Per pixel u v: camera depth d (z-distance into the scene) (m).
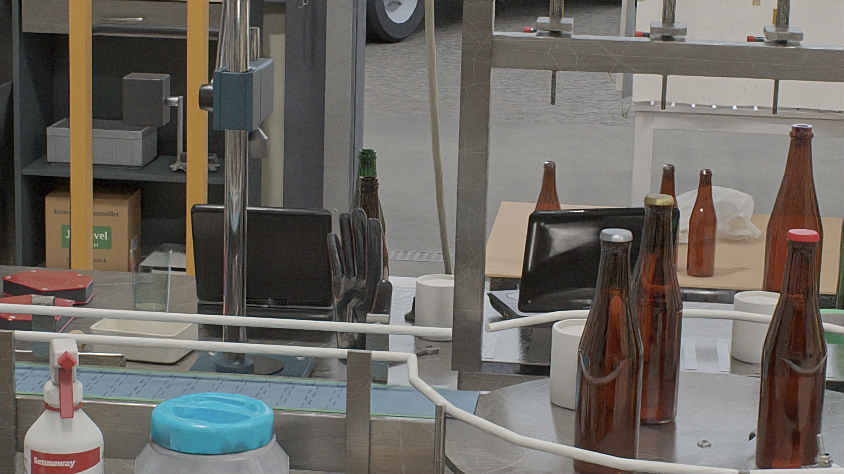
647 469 1.691
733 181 8.745
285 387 2.100
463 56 2.437
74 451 1.839
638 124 5.030
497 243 4.530
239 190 2.421
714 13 4.914
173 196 6.513
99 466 1.864
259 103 2.428
